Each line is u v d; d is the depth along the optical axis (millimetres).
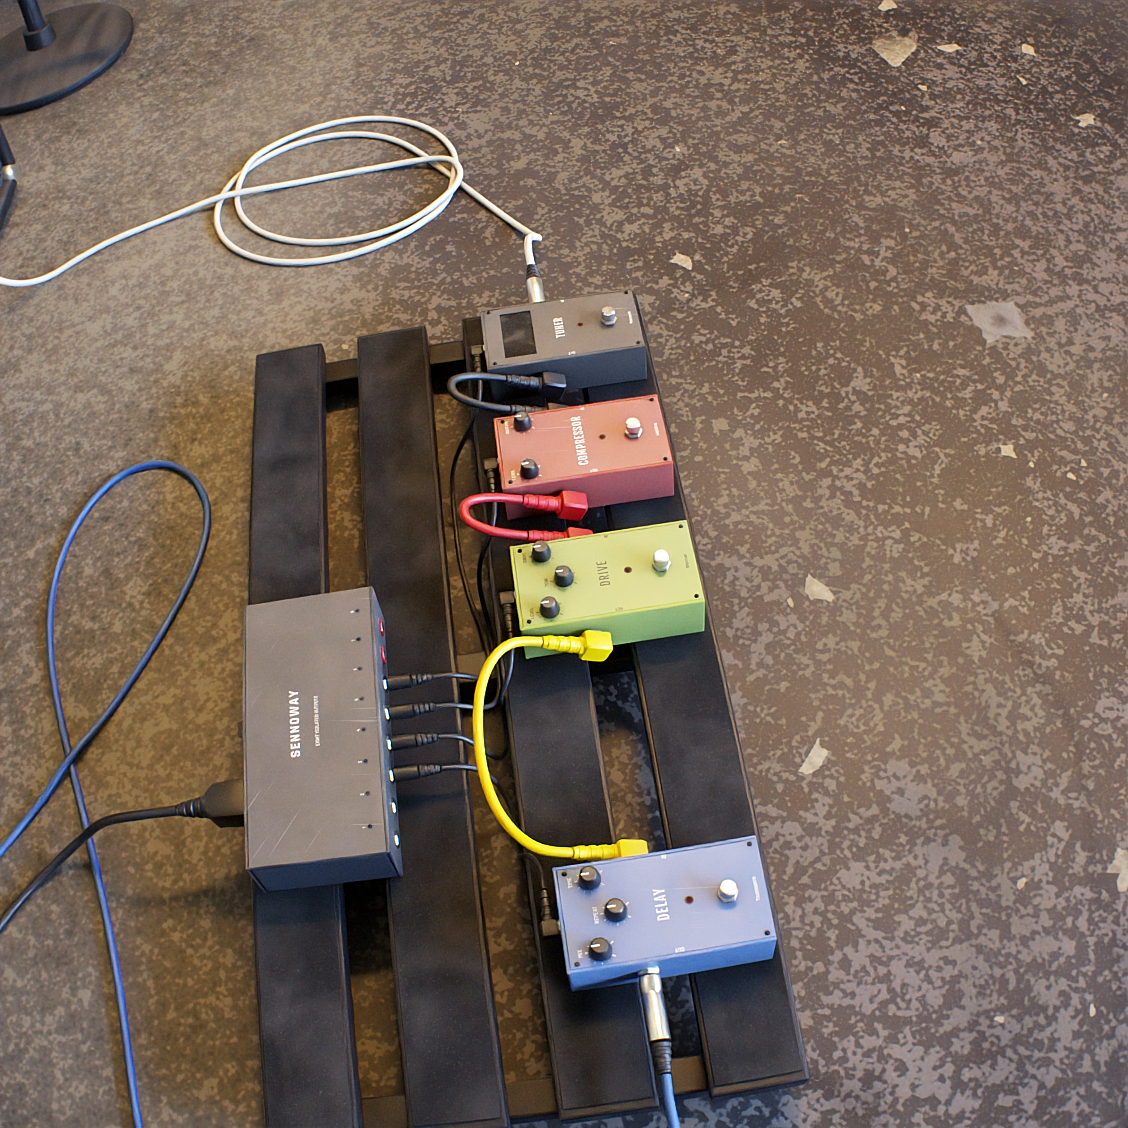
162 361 1123
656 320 1099
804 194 1184
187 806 791
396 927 768
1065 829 813
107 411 1094
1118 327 1065
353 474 1028
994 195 1173
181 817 868
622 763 870
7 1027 782
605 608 840
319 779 780
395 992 747
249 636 843
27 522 1030
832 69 1306
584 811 803
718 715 834
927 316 1083
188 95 1379
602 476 904
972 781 840
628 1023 724
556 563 863
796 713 881
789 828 834
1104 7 1384
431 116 1300
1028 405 1020
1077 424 1006
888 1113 720
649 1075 705
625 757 872
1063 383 1031
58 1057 770
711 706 838
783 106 1269
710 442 1019
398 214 1208
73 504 1037
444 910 772
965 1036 742
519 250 1163
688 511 931
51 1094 754
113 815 802
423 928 767
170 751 898
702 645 864
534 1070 755
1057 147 1216
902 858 814
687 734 828
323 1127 698
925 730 865
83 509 1025
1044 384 1032
